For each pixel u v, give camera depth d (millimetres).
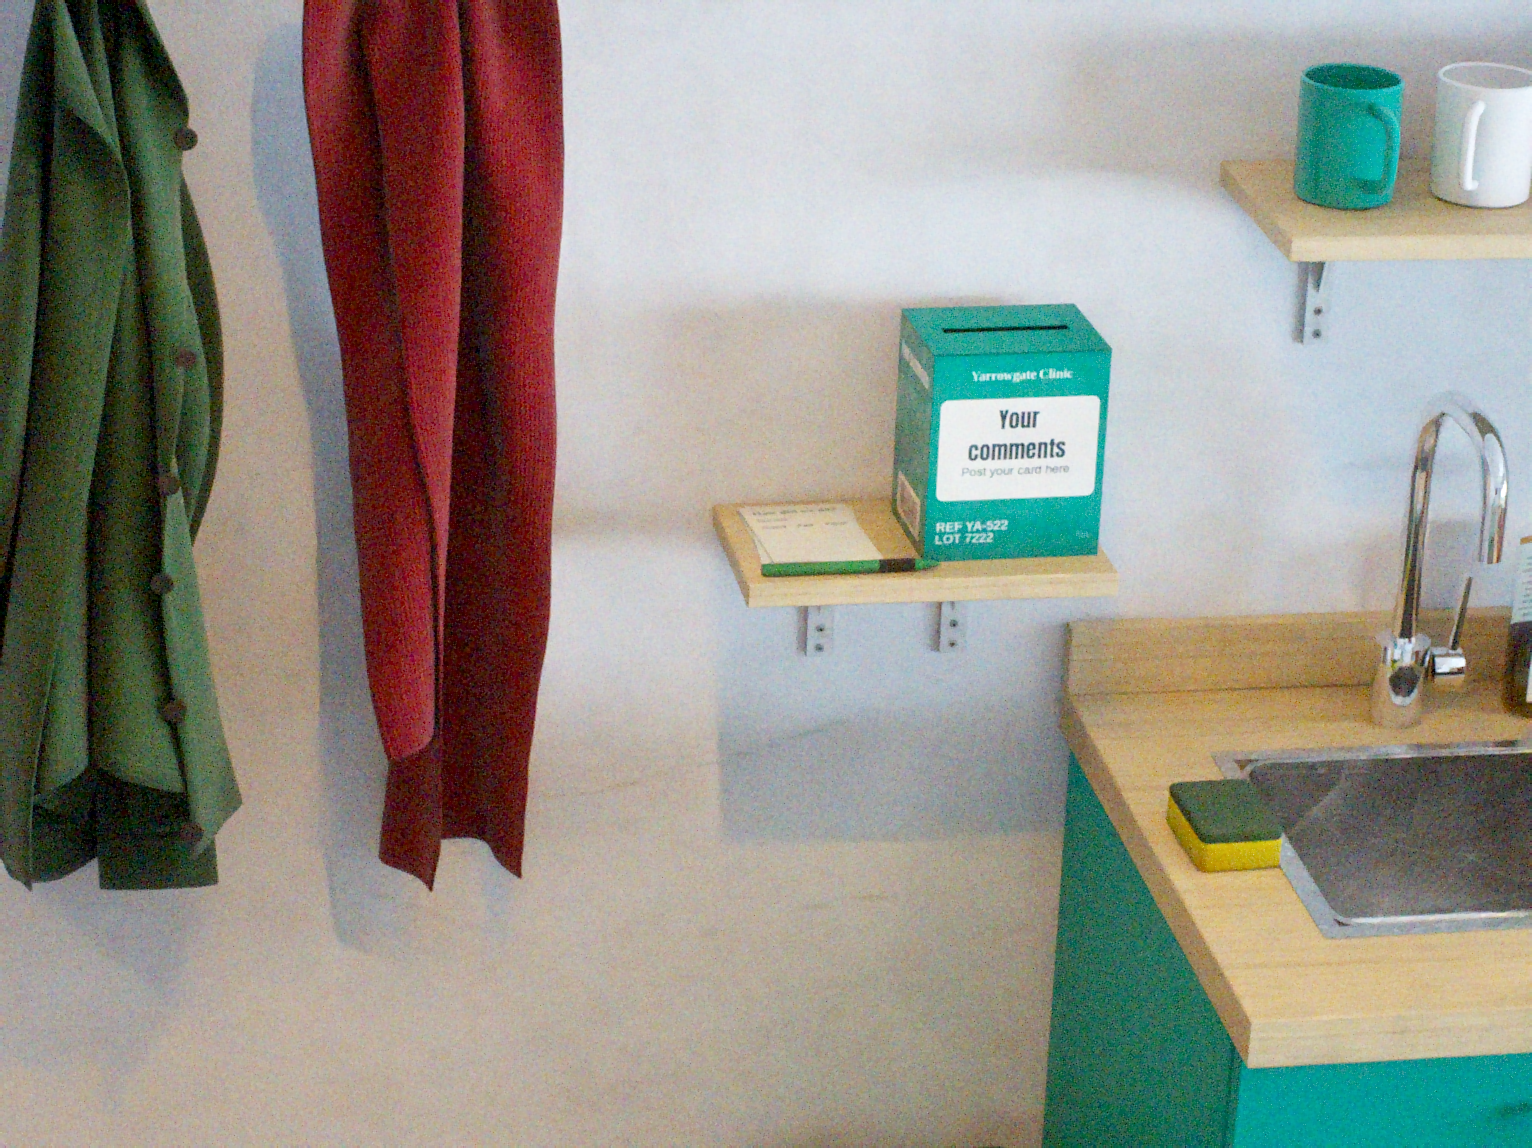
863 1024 3535
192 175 3157
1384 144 3160
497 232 3111
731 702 3400
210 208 3169
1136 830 3214
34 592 3081
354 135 3089
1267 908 3079
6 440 3046
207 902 3390
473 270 3147
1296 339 3360
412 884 3415
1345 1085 2973
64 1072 3428
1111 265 3309
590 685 3373
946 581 3200
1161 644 3422
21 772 3123
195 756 3159
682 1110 3538
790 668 3397
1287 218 3150
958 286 3295
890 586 3194
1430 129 3310
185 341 3052
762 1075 3538
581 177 3209
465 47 3053
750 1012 3512
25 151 3009
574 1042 3496
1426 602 3471
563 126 3102
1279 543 3427
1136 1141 3240
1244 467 3396
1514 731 3391
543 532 3220
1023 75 3237
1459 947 3030
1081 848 3391
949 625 3399
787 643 3388
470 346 3189
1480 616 3462
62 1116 3443
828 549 3237
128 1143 3463
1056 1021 3495
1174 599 3431
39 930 3375
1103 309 3322
